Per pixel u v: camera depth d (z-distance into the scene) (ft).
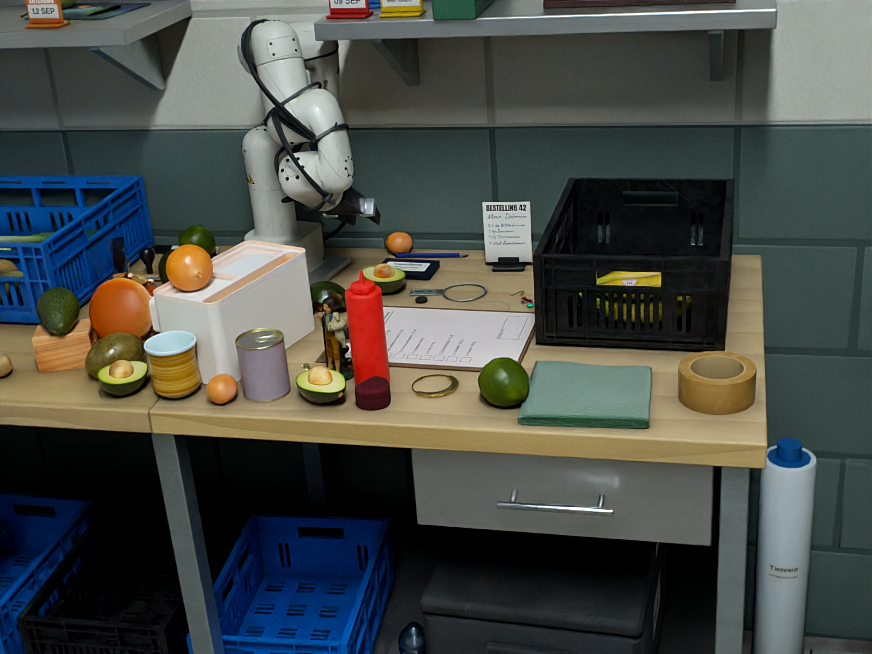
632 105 7.153
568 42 7.084
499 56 7.214
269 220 7.283
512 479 5.800
